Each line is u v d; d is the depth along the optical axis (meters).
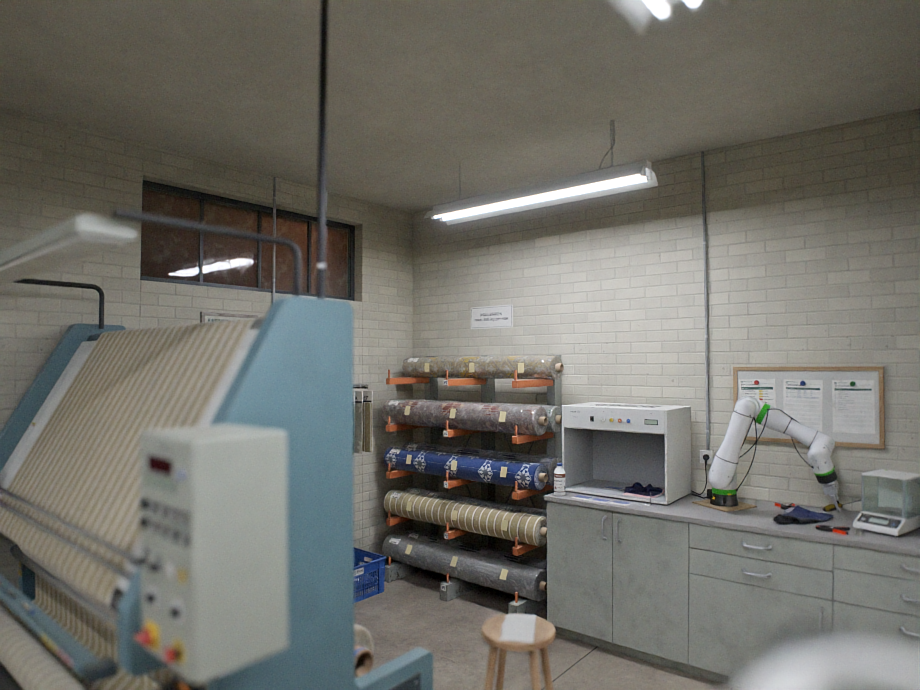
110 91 2.967
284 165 4.166
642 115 3.331
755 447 3.407
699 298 3.901
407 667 2.358
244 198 4.258
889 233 3.242
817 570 2.880
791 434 3.328
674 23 2.402
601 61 2.726
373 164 4.166
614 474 4.170
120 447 2.290
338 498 2.118
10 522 2.537
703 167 3.877
